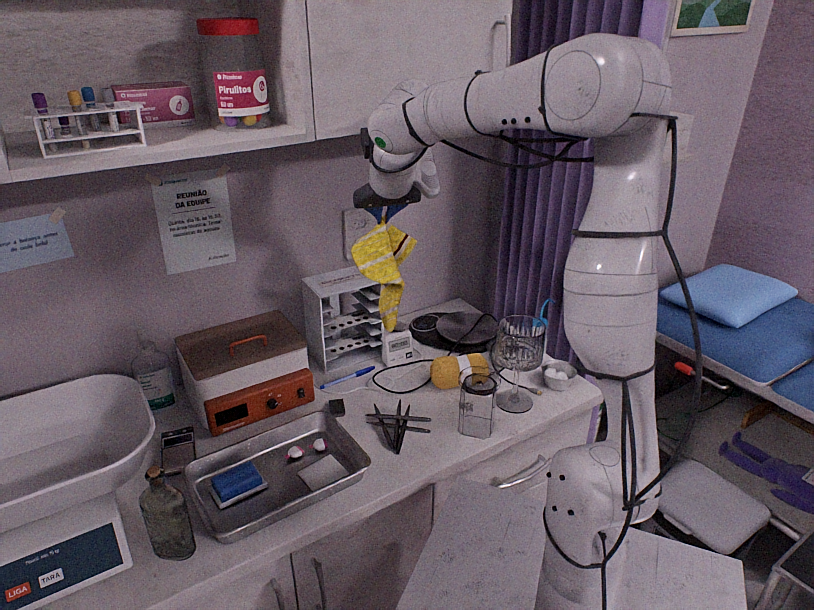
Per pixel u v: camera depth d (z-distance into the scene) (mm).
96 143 901
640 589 855
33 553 872
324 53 943
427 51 1040
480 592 852
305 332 1486
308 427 1187
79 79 1009
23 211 1050
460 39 1066
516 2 1429
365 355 1438
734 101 2078
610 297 565
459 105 664
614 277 561
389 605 1231
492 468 1232
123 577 903
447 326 1510
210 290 1302
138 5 1012
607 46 505
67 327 1171
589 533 615
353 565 1111
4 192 1023
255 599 1003
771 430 2120
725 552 1576
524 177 1472
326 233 1403
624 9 1108
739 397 2291
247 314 1376
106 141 912
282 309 1422
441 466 1110
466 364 1301
